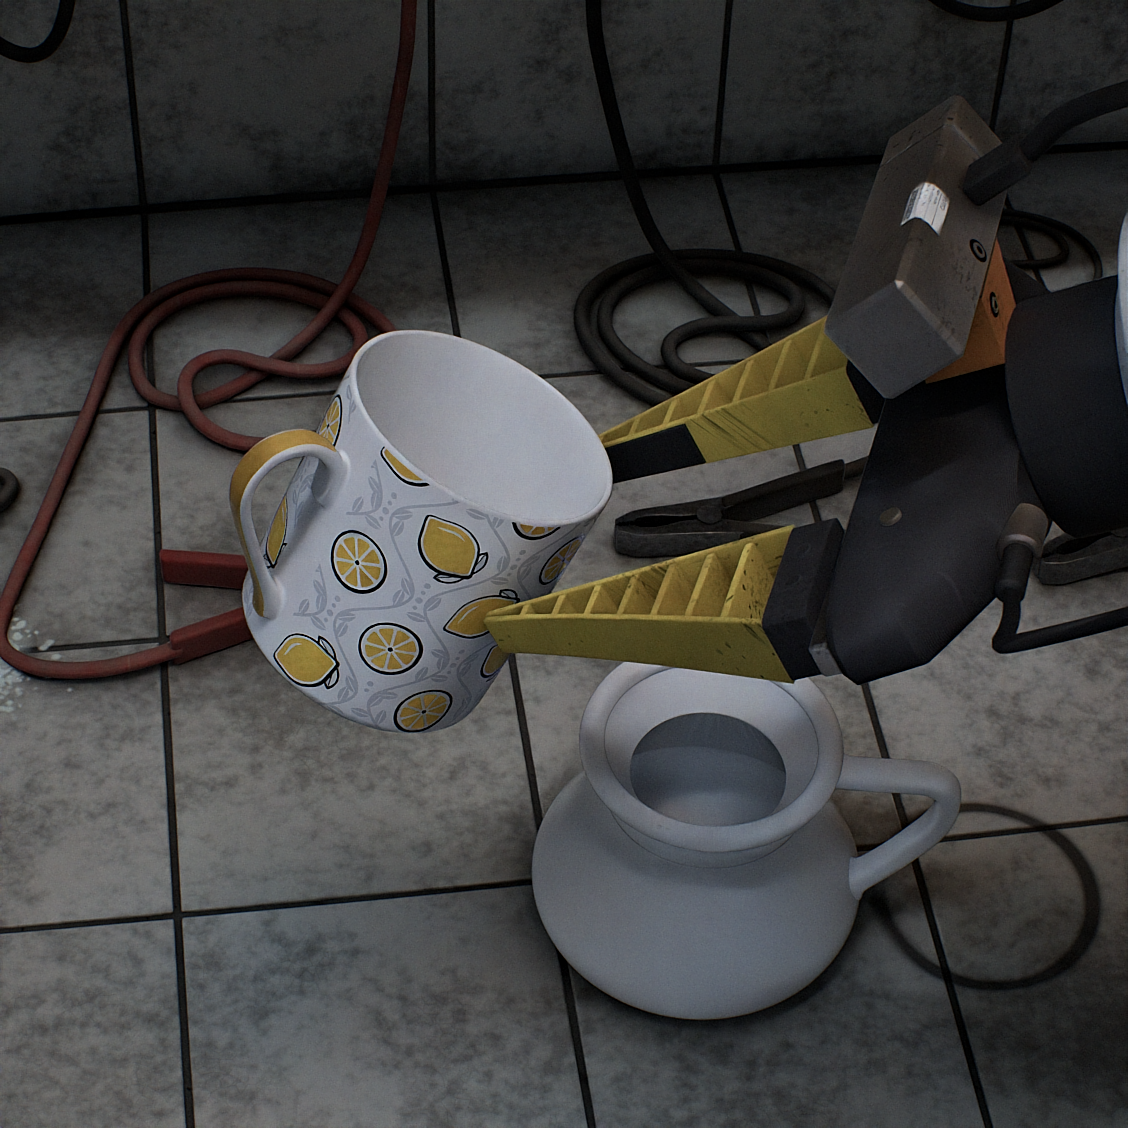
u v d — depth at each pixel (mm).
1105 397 612
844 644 607
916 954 977
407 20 1143
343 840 1009
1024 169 617
